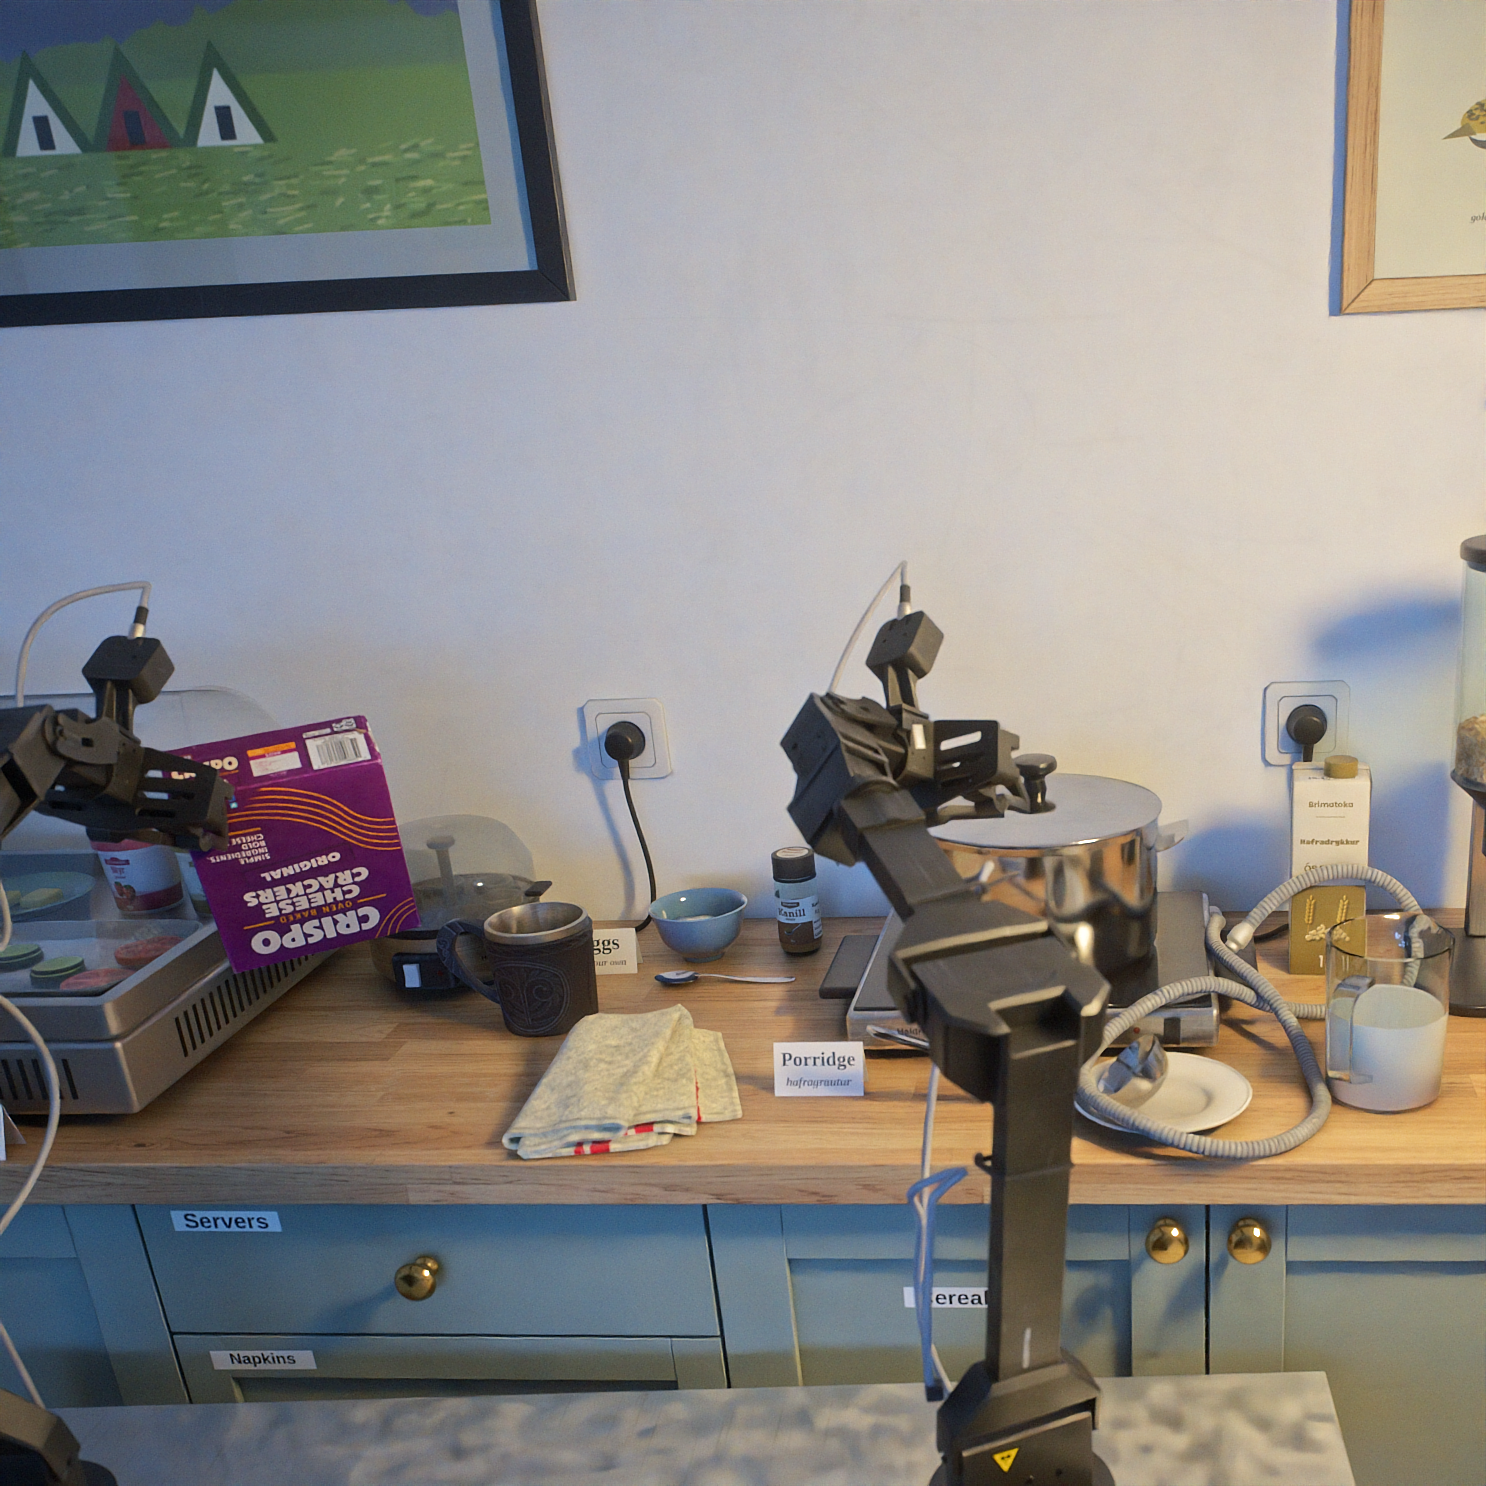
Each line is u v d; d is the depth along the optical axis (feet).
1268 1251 4.163
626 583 5.454
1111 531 5.277
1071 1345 4.461
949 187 4.918
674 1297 4.460
